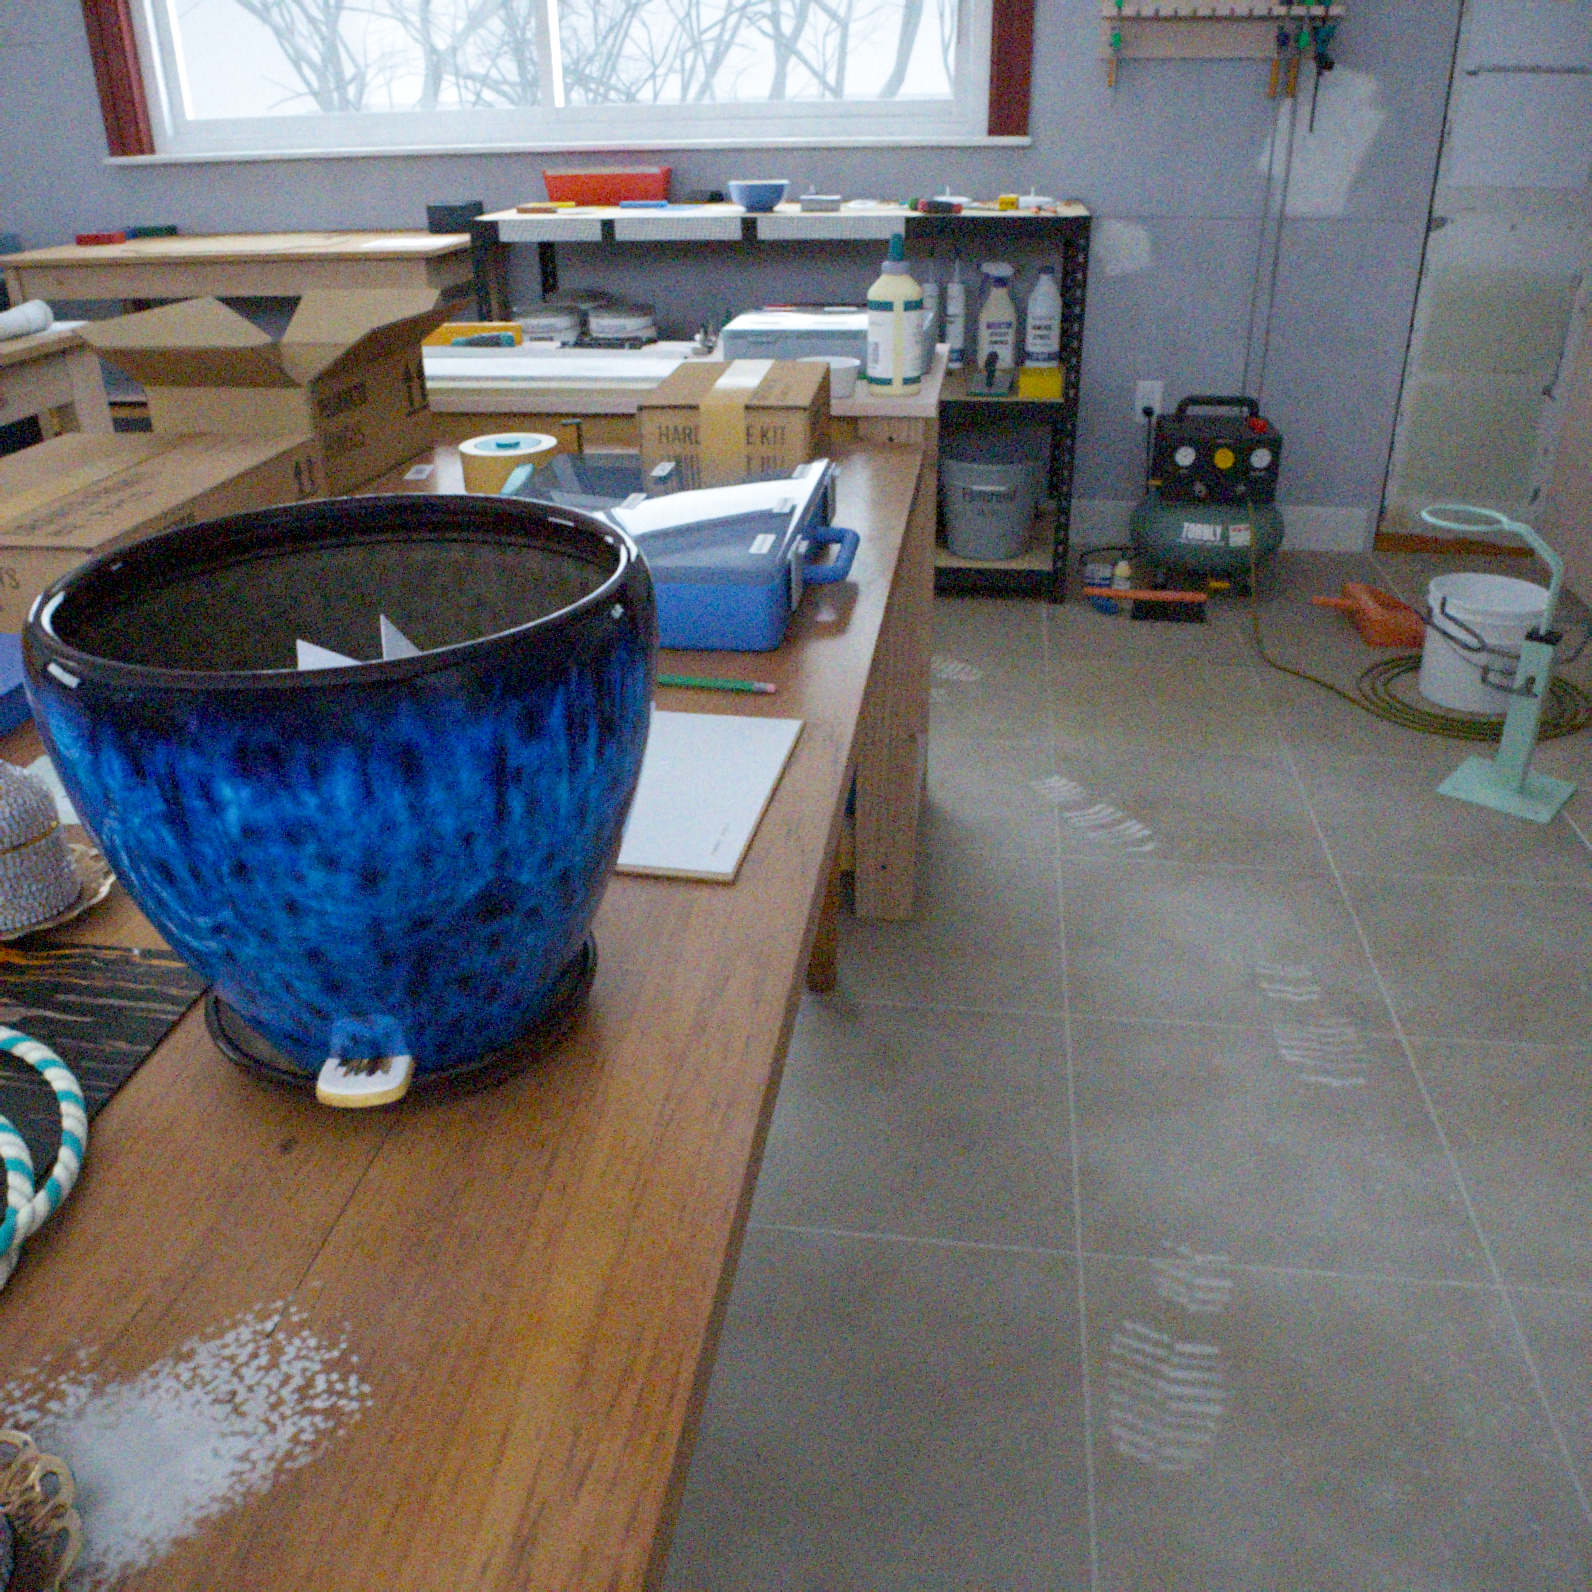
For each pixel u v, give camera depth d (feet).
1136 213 11.662
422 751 1.598
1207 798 8.291
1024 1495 4.174
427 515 2.235
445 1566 1.370
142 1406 1.542
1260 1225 5.163
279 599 2.251
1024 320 12.194
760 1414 4.457
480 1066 1.970
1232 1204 5.265
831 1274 4.993
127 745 1.578
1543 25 10.584
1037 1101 5.833
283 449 4.580
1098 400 12.415
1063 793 8.380
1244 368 11.823
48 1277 1.719
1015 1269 4.997
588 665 1.720
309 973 1.768
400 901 1.701
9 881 2.390
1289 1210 5.229
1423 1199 5.261
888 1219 5.234
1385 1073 5.947
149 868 1.695
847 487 5.134
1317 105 11.085
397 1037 1.901
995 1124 5.708
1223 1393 4.490
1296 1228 5.144
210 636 2.186
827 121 11.842
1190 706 9.528
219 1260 1.745
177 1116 1.998
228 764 1.559
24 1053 2.085
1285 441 12.338
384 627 1.915
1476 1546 3.971
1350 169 11.263
